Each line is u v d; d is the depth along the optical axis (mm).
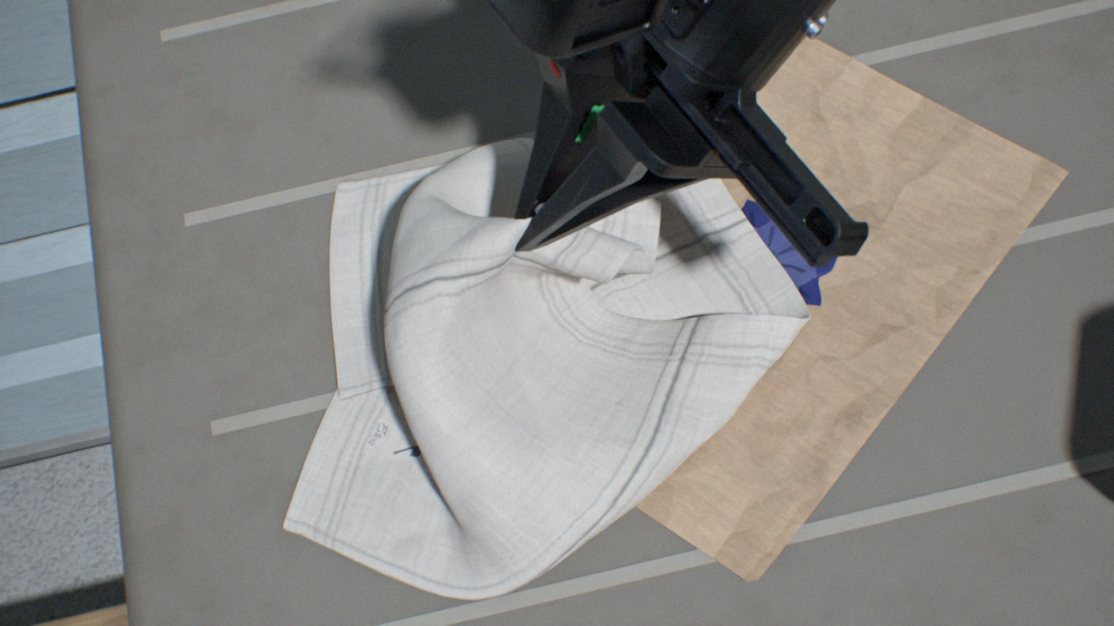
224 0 778
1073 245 679
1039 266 677
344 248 711
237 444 679
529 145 690
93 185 742
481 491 616
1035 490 637
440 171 669
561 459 626
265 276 711
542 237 610
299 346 695
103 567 1273
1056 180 691
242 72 759
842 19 738
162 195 734
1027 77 716
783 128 716
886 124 711
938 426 652
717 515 643
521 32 492
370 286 701
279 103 749
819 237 544
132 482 677
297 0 772
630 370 659
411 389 615
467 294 614
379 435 671
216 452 678
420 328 613
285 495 667
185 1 780
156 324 707
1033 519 632
